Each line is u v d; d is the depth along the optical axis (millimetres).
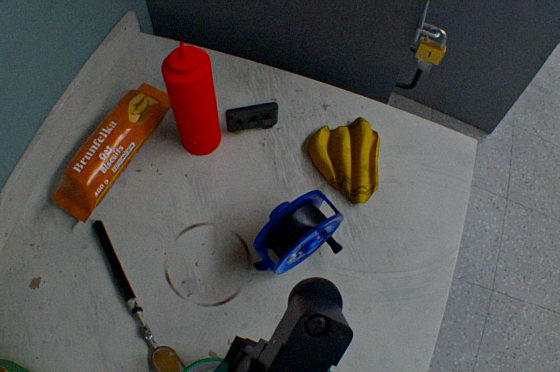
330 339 119
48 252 501
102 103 600
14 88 443
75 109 574
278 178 565
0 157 461
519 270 1479
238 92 619
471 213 1564
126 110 518
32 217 519
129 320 476
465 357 1337
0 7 360
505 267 1481
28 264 491
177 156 570
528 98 1842
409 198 566
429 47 559
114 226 523
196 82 435
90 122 585
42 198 531
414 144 602
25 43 430
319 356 119
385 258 530
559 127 1788
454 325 1384
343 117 612
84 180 479
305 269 518
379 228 546
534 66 1303
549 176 1665
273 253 524
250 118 556
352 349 481
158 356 454
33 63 461
